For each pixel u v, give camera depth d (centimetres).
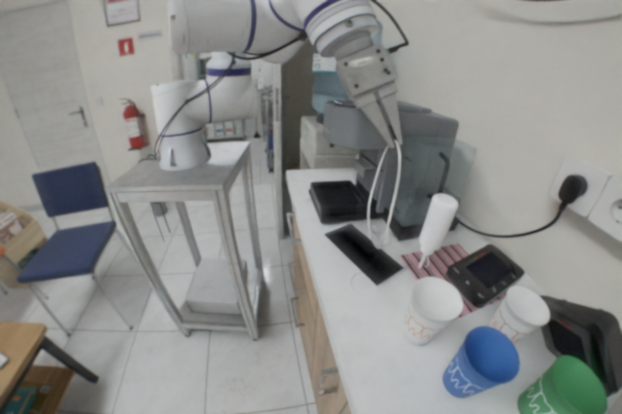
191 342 101.6
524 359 24.4
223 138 432.0
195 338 103.9
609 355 13.4
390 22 80.9
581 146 27.9
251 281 124.3
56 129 155.4
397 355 27.3
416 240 49.3
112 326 98.5
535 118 35.9
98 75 147.7
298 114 218.4
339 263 42.6
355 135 42.9
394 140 32.6
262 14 29.0
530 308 25.7
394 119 31.5
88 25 123.7
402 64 79.3
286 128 223.0
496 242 49.1
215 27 26.7
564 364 17.2
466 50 49.5
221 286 107.1
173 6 22.2
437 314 29.4
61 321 91.4
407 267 42.1
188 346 99.3
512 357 18.8
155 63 159.9
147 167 71.7
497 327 26.1
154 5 134.2
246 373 92.4
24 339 46.3
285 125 219.7
